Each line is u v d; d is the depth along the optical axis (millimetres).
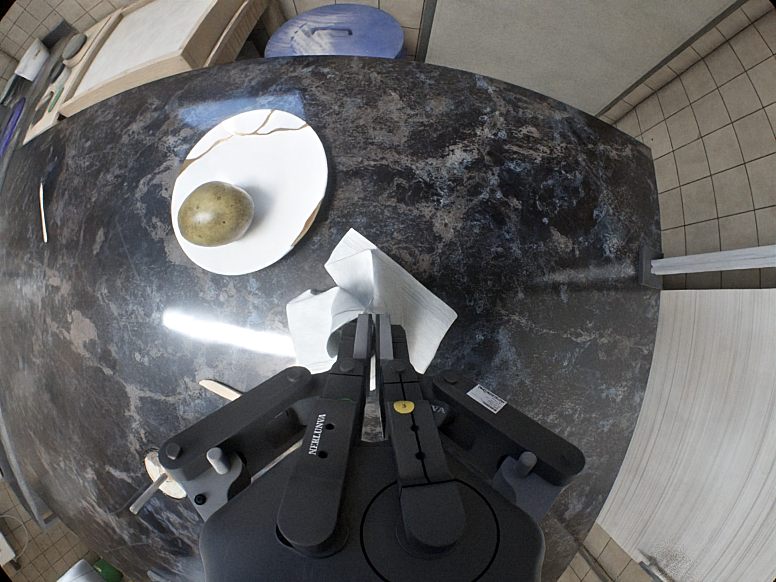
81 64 315
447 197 312
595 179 321
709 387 271
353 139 307
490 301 313
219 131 279
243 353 301
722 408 229
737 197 368
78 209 286
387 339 117
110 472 285
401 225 309
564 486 60
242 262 283
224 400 300
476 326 312
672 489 272
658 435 364
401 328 132
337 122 307
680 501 239
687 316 356
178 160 297
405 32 754
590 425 320
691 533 173
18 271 270
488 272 313
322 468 56
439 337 296
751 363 187
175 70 384
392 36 584
